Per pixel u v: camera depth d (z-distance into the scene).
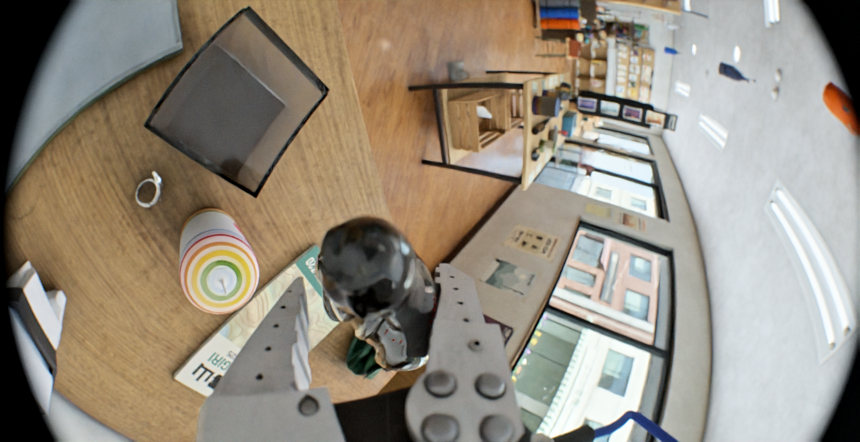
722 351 0.869
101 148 0.054
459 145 1.419
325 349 0.286
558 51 3.403
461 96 1.367
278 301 0.073
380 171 1.349
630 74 3.925
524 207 2.716
